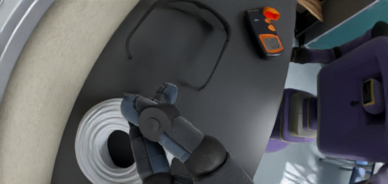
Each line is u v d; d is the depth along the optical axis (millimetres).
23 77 117
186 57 314
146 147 81
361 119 339
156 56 304
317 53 539
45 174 198
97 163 205
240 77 326
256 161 302
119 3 258
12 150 110
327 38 1131
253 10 353
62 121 236
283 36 372
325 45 1221
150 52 304
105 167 206
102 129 213
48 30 132
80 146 204
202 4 294
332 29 1006
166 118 71
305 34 1433
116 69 287
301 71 1463
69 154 240
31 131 152
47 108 183
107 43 292
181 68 308
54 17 131
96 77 277
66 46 181
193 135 73
